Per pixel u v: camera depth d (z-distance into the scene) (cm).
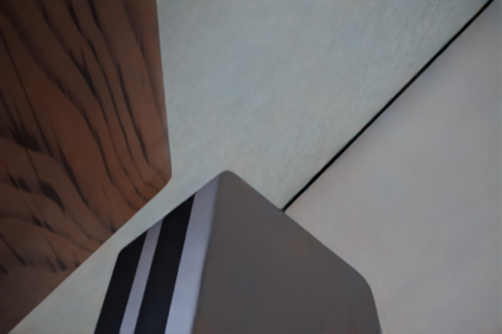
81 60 10.7
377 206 38.6
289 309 6.1
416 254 37.8
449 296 37.1
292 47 22.1
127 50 11.6
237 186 6.6
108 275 23.5
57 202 13.4
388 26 29.4
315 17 21.8
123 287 6.3
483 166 39.9
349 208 38.4
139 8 11.0
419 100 41.1
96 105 12.0
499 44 42.9
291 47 22.1
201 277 5.4
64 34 9.9
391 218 38.4
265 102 23.8
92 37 10.5
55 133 11.6
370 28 27.5
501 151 40.3
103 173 14.1
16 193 11.9
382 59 32.6
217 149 23.3
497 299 37.2
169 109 18.2
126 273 6.5
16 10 8.7
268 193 33.5
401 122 40.5
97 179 14.1
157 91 13.5
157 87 13.4
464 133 40.5
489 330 36.6
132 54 11.8
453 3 36.4
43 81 10.3
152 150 15.3
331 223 38.0
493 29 43.2
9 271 13.7
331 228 37.9
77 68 10.8
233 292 5.6
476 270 37.7
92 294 23.6
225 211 6.2
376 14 26.8
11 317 15.4
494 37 43.0
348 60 28.2
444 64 42.1
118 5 10.4
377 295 36.8
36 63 9.8
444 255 37.9
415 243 38.0
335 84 29.2
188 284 5.5
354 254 37.5
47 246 14.4
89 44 10.6
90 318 25.2
